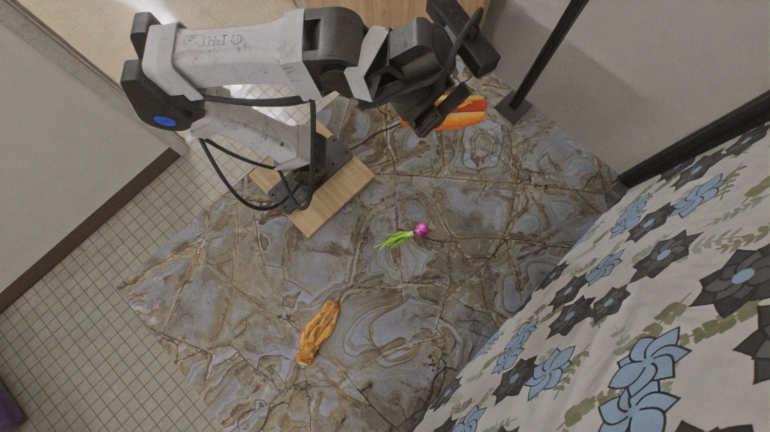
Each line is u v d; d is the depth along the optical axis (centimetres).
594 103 116.6
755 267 30.3
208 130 54.2
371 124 86.9
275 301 77.1
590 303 49.9
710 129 56.6
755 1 71.1
